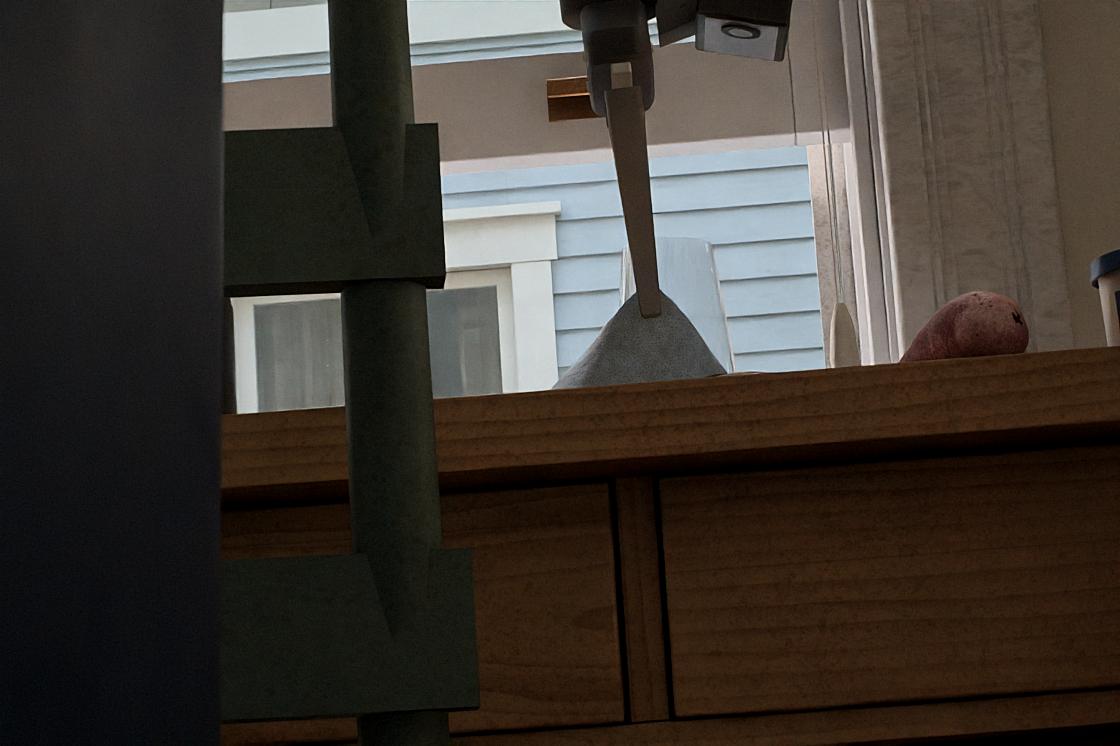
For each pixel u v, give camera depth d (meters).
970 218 1.767
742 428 1.034
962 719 1.051
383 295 0.748
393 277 0.746
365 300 0.749
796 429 1.032
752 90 1.862
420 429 0.750
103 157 0.297
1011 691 1.046
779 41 1.318
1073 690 1.052
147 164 0.310
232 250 0.743
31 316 0.275
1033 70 1.779
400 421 0.747
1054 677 1.045
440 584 0.748
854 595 1.058
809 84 1.859
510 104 1.874
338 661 0.742
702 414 1.036
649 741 1.060
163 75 0.317
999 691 1.046
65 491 0.280
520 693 1.061
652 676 1.064
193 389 0.320
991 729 1.050
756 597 1.061
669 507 1.070
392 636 0.744
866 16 1.818
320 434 1.047
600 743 1.061
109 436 0.293
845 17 1.835
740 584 1.062
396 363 0.748
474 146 1.871
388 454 0.746
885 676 1.051
